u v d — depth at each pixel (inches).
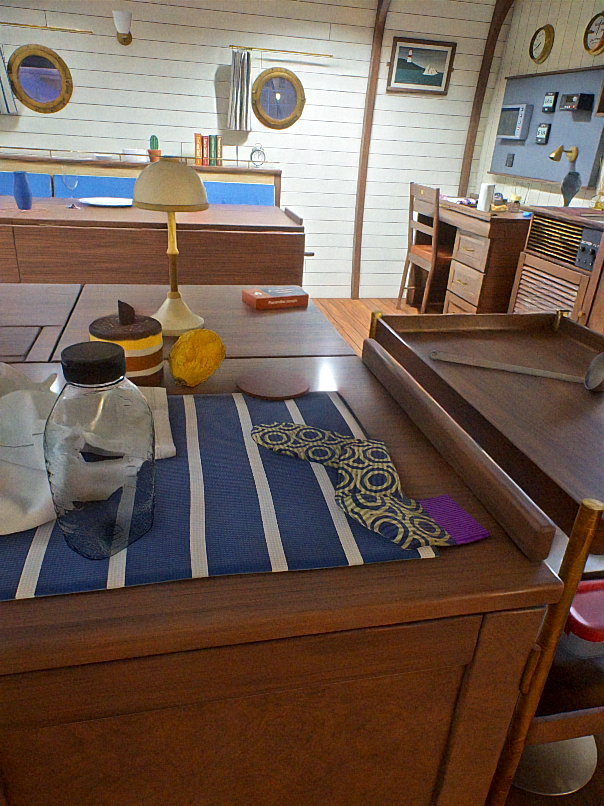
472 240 136.36
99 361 15.08
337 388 30.02
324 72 155.08
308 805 20.61
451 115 167.36
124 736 17.11
